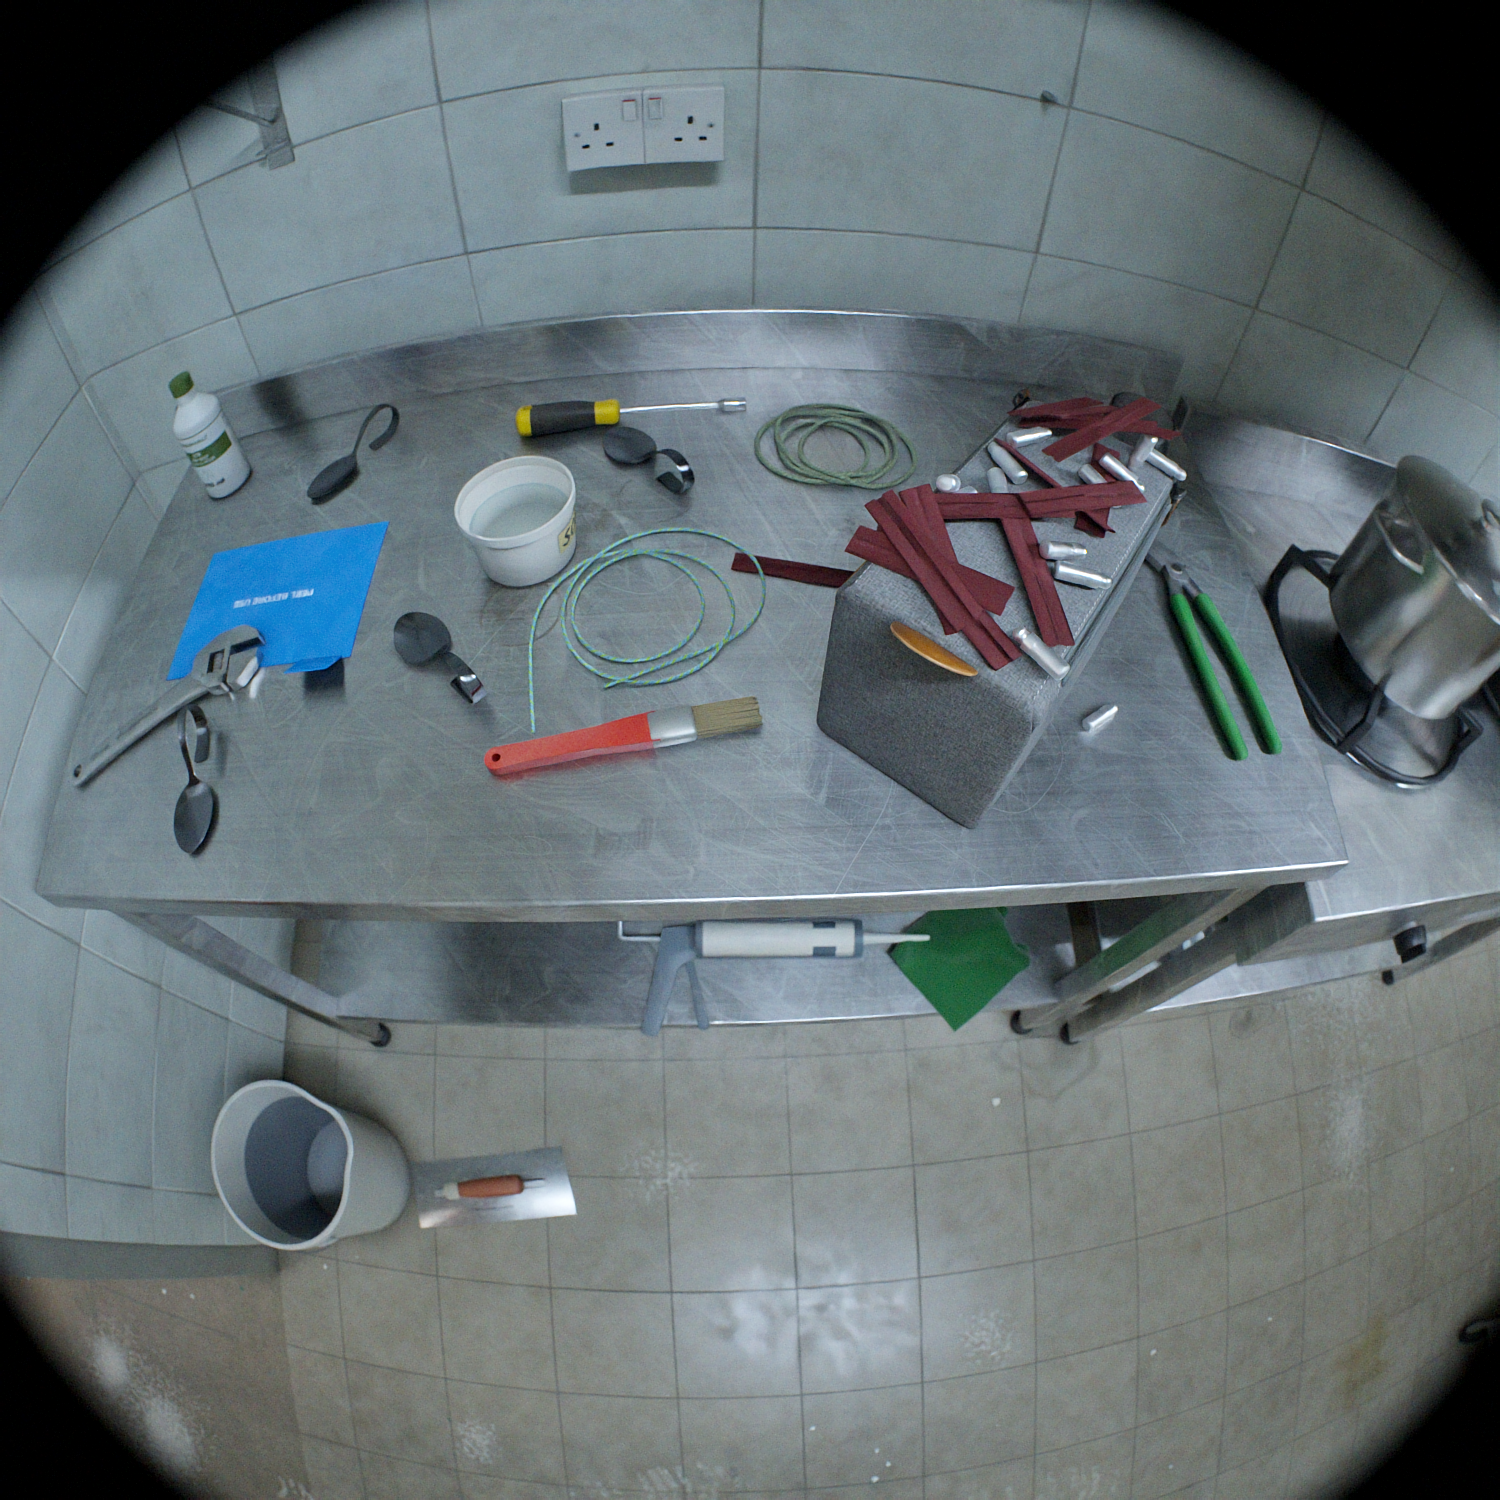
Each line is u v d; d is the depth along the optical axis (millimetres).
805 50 489
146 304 601
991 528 481
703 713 609
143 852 561
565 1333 1130
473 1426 1035
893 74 511
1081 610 465
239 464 721
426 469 739
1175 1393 1061
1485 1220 1125
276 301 672
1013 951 1171
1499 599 521
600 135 543
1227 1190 1233
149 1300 1043
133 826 570
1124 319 774
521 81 493
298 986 1016
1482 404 732
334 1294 1119
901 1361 1123
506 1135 1274
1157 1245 1197
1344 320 692
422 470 738
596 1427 1055
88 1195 666
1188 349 799
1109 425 486
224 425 671
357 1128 1054
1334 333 717
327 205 575
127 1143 785
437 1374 1074
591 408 739
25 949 645
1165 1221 1216
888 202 660
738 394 786
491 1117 1285
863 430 766
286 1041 1314
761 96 540
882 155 605
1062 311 776
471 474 733
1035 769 612
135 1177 782
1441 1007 1367
